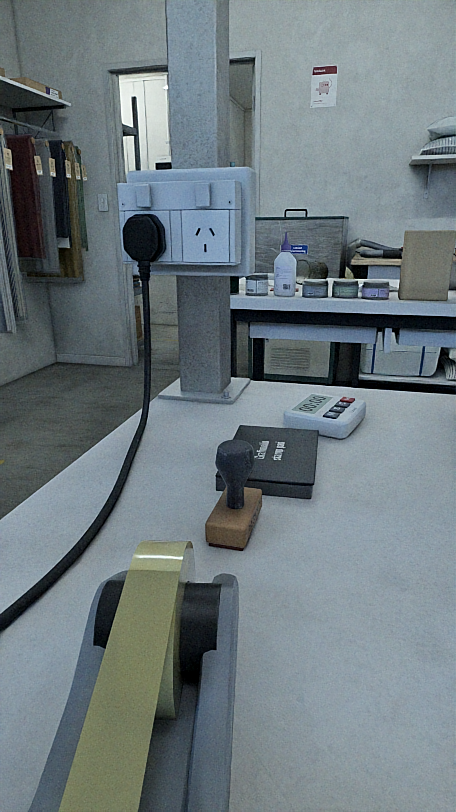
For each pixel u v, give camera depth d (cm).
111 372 396.6
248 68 476.1
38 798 15.1
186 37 48.2
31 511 36.3
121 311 398.5
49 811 14.7
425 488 39.1
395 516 35.4
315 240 291.1
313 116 319.6
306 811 17.7
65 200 331.6
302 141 325.9
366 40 299.4
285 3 303.7
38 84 318.7
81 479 40.8
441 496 37.9
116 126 357.1
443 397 59.4
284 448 42.9
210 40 47.8
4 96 319.4
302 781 18.6
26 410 316.4
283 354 318.1
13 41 348.1
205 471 42.0
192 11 47.3
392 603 27.3
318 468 42.4
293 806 17.8
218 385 59.3
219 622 19.6
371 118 311.8
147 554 19.6
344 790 18.3
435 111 302.2
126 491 39.0
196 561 30.8
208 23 47.3
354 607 27.0
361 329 148.3
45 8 339.3
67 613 26.8
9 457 252.5
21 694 22.2
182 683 19.7
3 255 282.9
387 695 22.0
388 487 39.3
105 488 39.4
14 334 374.7
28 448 262.5
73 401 332.0
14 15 345.9
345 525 34.4
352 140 318.4
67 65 347.7
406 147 312.1
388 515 35.5
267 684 22.6
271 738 20.2
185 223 47.7
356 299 136.0
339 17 299.1
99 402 329.8
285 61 313.6
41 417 304.7
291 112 322.0
